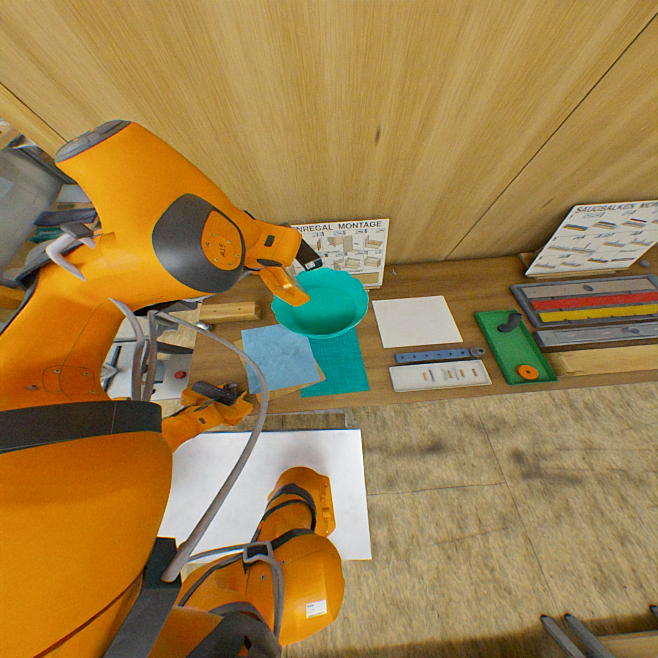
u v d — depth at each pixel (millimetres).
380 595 1025
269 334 776
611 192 633
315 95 367
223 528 597
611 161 534
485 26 308
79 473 94
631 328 730
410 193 580
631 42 337
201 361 737
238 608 232
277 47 311
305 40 307
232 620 140
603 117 436
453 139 454
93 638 81
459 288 854
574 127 450
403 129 428
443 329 770
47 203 2159
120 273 167
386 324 784
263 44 308
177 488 641
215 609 233
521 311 801
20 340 154
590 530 1115
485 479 1222
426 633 969
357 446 681
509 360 713
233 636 129
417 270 900
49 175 2208
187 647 124
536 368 699
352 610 1005
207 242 174
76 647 77
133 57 310
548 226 766
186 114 378
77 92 340
